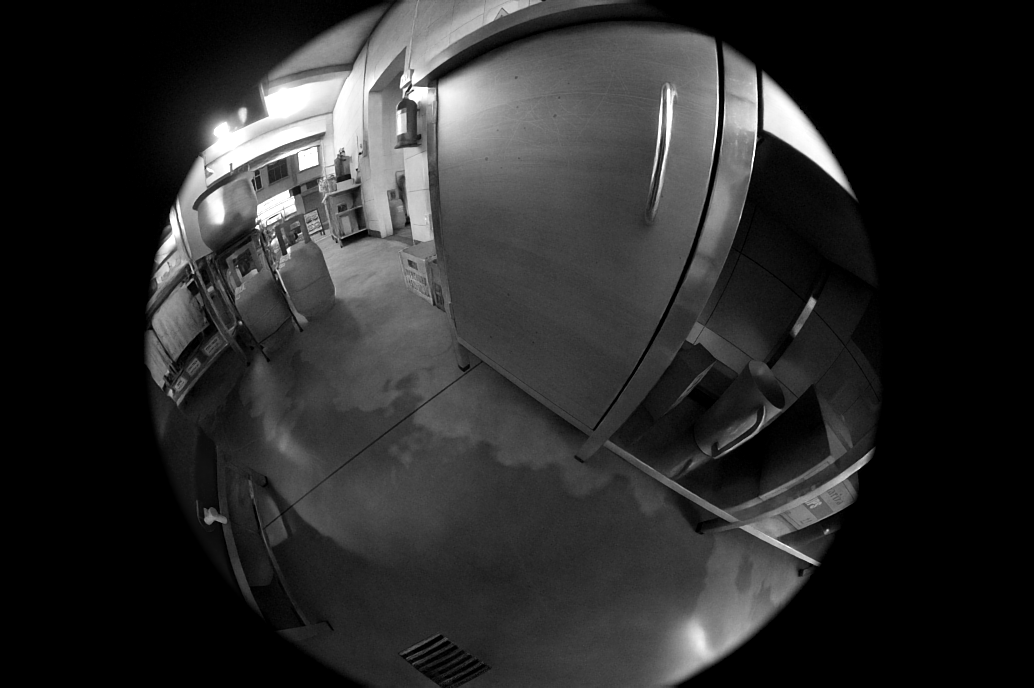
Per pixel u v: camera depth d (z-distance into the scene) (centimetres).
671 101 5.6
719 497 26.0
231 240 28.2
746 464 29.5
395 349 79.8
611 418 35.2
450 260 43.8
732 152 6.3
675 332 20.5
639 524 37.5
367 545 29.9
